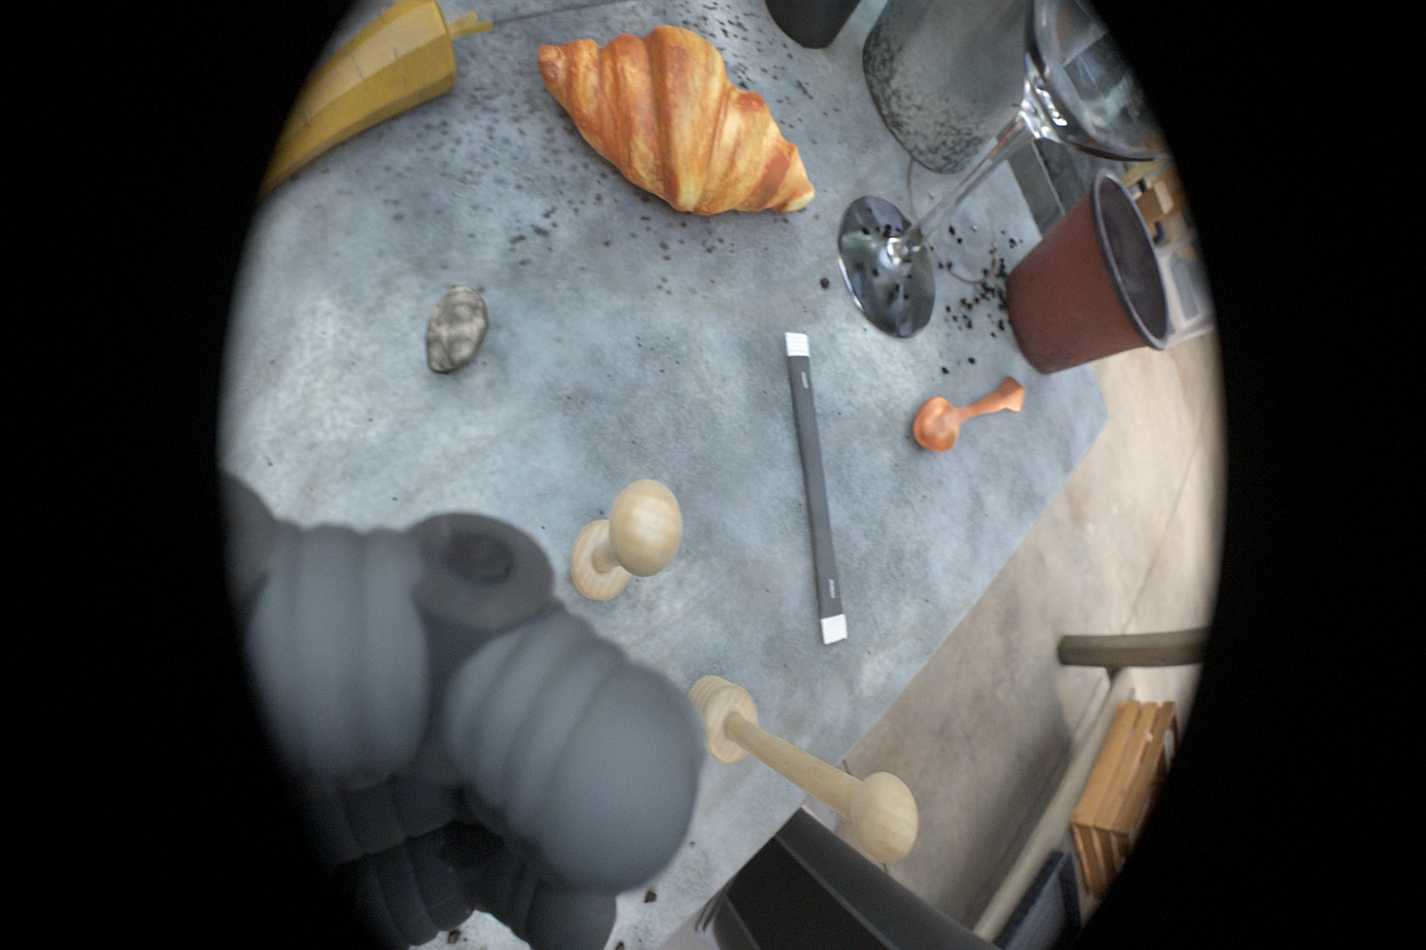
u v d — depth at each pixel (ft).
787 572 0.643
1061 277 0.798
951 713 4.110
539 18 0.661
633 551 0.221
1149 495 6.216
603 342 0.607
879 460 0.738
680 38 0.574
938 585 0.737
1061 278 0.799
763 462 0.661
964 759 4.078
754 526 0.638
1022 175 2.024
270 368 0.452
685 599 0.585
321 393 0.472
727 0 0.812
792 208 0.736
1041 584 4.871
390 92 0.503
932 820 3.841
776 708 0.602
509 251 0.582
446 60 0.528
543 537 0.537
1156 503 6.280
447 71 0.537
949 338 0.853
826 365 0.733
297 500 0.445
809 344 0.728
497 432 0.539
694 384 0.643
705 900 0.526
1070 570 5.117
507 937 0.444
